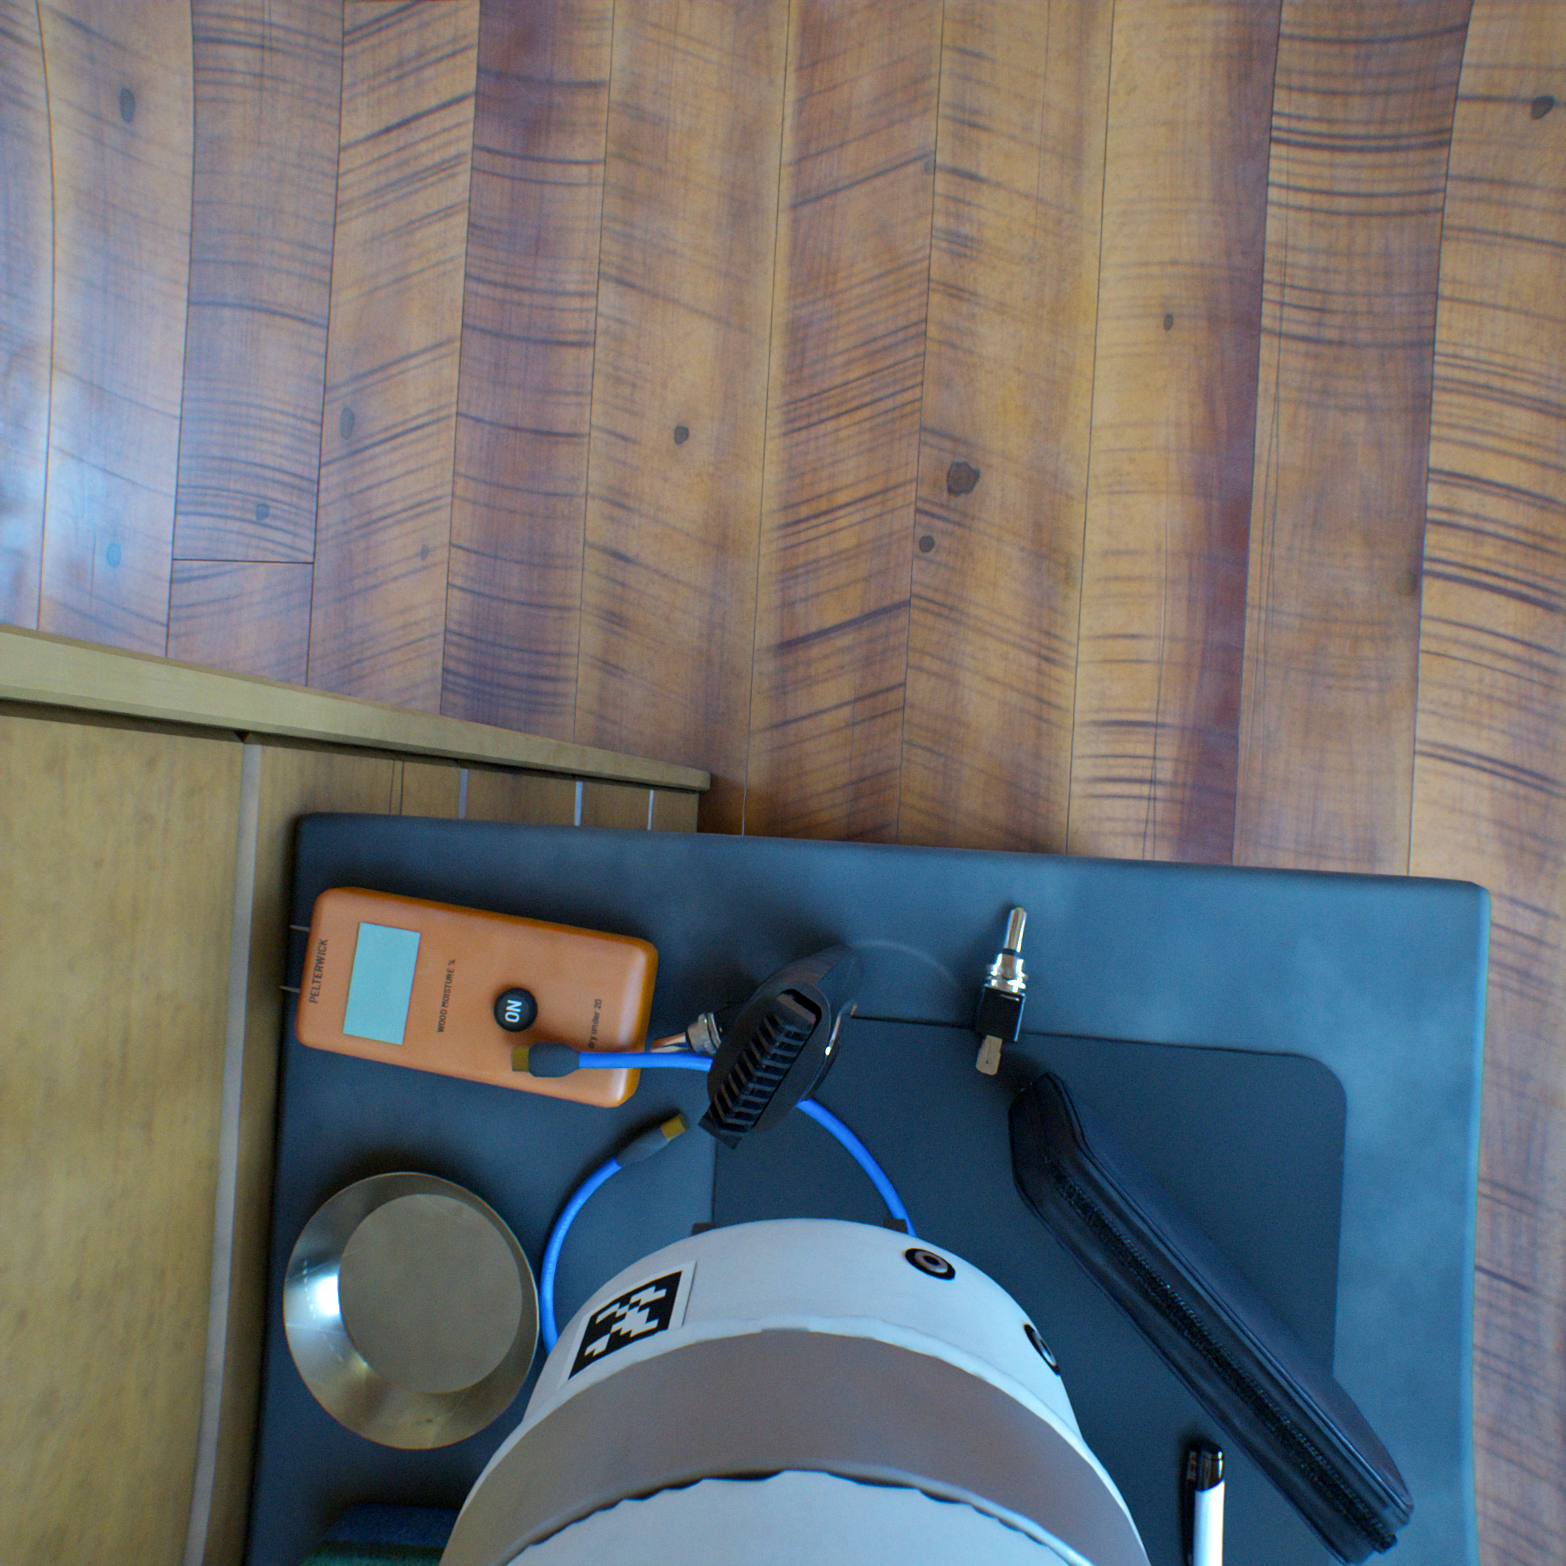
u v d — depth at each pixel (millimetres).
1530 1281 1057
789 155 1181
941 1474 97
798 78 1181
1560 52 1078
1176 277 1122
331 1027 435
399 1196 454
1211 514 1112
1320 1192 405
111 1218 385
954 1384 111
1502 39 1085
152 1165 403
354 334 1248
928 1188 425
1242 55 1117
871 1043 429
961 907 427
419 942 431
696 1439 99
